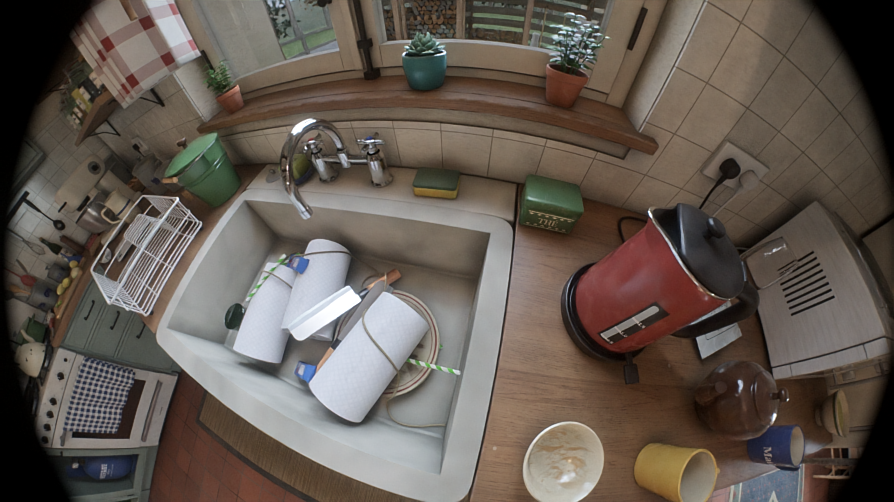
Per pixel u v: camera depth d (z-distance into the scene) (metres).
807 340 0.172
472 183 0.499
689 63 0.180
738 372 0.193
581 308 0.307
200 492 0.629
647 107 0.280
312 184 0.514
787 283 0.241
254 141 0.509
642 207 0.449
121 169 0.582
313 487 0.788
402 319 0.399
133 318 0.671
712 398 0.193
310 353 0.497
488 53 0.346
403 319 0.400
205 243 0.433
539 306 0.358
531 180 0.403
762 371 0.166
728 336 0.289
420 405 0.449
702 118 0.235
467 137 0.429
